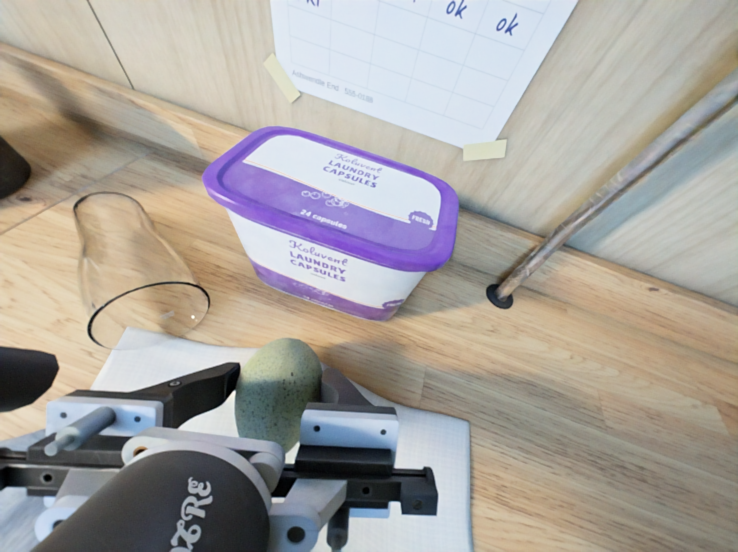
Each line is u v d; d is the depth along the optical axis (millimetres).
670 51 156
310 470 100
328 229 161
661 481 221
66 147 311
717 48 150
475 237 286
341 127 254
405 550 165
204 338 216
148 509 60
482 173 248
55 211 258
